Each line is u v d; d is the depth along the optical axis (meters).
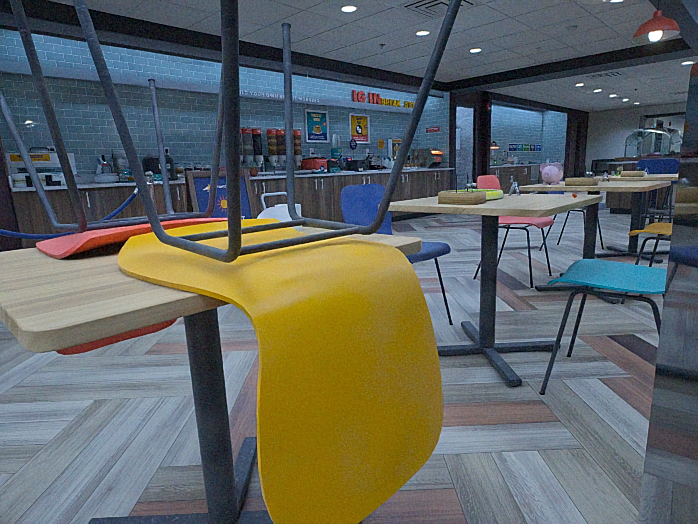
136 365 2.165
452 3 0.684
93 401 1.830
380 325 0.695
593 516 1.140
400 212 7.533
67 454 1.483
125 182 4.523
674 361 0.637
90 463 1.431
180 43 4.570
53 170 4.324
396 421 0.718
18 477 1.377
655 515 0.690
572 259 4.117
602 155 13.913
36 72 0.824
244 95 5.854
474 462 1.364
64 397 1.873
